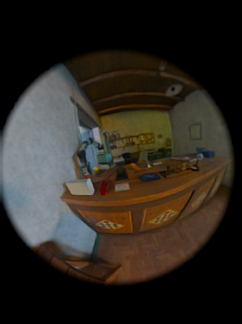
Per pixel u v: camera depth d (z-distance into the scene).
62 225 0.257
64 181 0.430
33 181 0.178
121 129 2.190
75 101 0.543
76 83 0.441
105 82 0.623
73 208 0.340
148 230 0.433
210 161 0.231
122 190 0.313
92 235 0.498
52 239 0.133
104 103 1.329
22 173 0.120
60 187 0.374
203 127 0.596
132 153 2.275
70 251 0.169
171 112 1.510
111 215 0.338
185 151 1.533
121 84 0.712
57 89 0.216
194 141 1.046
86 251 0.282
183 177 0.247
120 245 0.416
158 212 0.312
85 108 0.872
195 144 1.037
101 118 2.078
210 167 0.179
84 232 0.417
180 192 0.231
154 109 1.736
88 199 0.281
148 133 2.118
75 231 0.331
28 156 0.158
